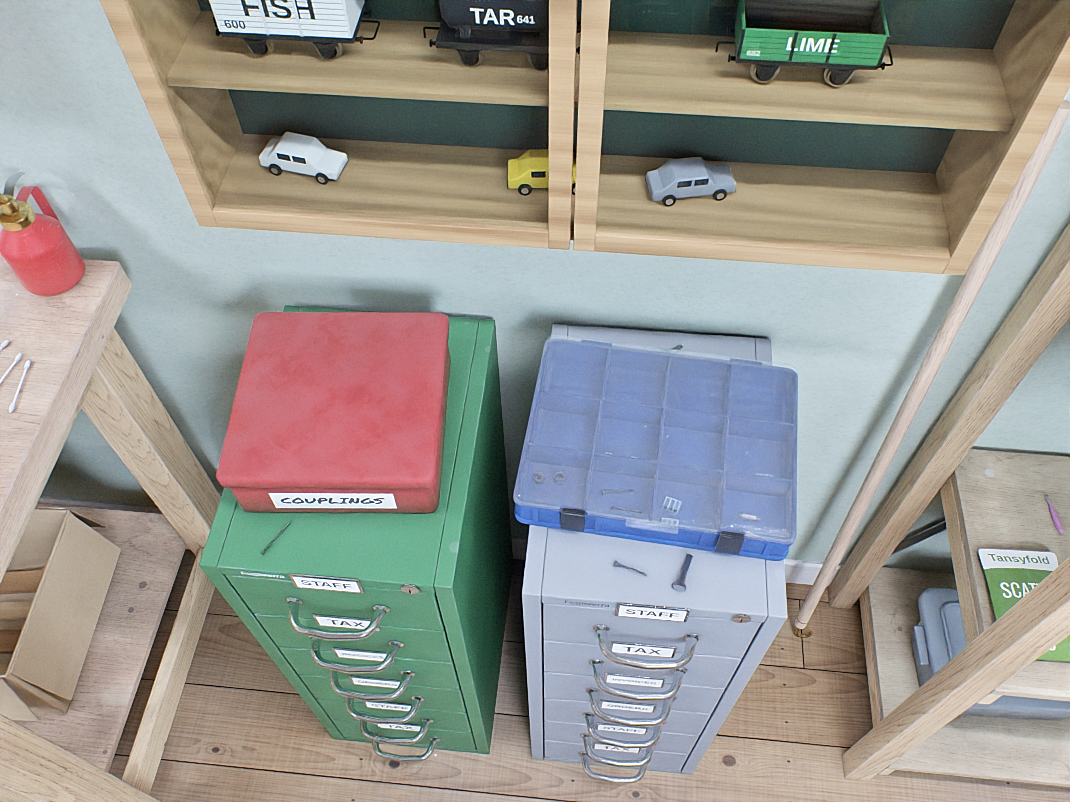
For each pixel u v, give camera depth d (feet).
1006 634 3.535
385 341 3.653
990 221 2.777
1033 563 4.163
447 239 3.076
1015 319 3.663
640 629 3.537
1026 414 4.361
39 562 5.412
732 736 5.609
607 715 4.166
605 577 3.388
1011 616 3.506
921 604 5.162
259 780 5.485
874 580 5.749
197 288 4.181
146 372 4.816
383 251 3.849
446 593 3.423
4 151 3.582
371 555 3.448
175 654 5.155
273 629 3.974
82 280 3.811
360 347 3.637
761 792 5.418
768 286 3.796
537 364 4.413
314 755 5.563
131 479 5.898
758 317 3.965
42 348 3.609
